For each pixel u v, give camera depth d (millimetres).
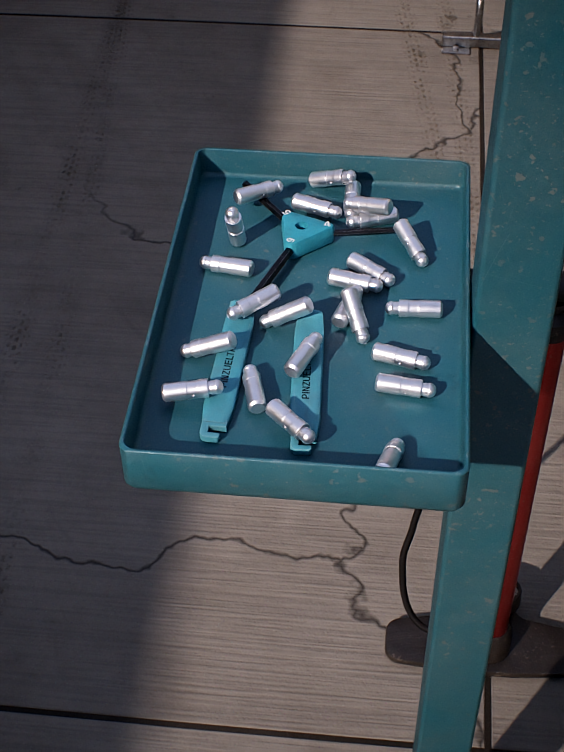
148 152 2468
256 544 1794
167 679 1641
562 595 1727
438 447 754
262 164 936
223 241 892
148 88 2629
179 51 2732
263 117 2549
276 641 1680
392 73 2661
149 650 1672
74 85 2641
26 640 1685
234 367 795
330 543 1794
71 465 1902
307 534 1806
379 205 877
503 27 690
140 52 2730
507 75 669
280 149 2470
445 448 753
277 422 754
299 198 907
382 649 1670
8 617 1711
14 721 1600
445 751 1171
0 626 1700
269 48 2736
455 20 2814
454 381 792
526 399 837
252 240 892
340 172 913
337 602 1723
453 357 807
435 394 784
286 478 726
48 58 2718
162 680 1640
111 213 2333
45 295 2174
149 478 738
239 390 789
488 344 806
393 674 1643
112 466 1899
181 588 1742
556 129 689
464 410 751
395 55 2711
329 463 715
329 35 2772
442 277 862
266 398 783
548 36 650
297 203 907
